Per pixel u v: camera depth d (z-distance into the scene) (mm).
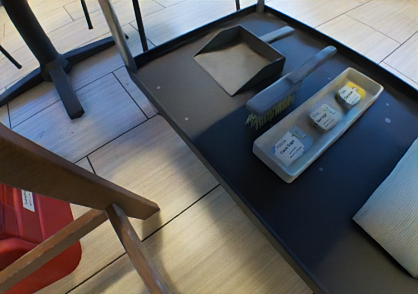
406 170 330
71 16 1071
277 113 431
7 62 898
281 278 408
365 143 383
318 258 291
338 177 353
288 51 535
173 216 487
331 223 315
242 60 520
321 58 404
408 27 863
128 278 423
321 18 897
